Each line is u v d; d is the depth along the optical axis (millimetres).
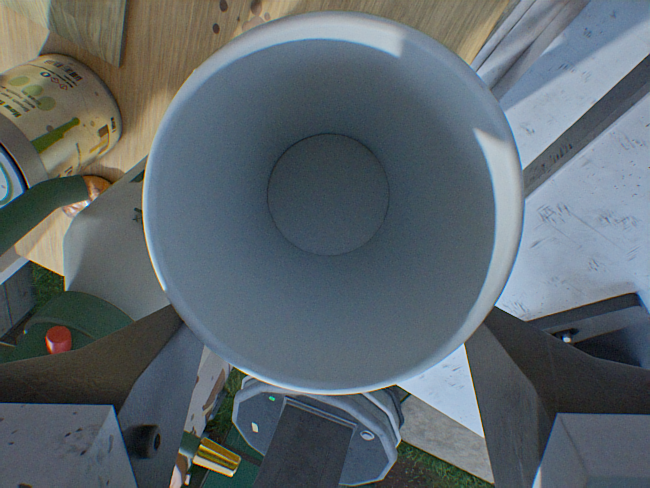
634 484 67
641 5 676
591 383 85
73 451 69
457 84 110
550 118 806
